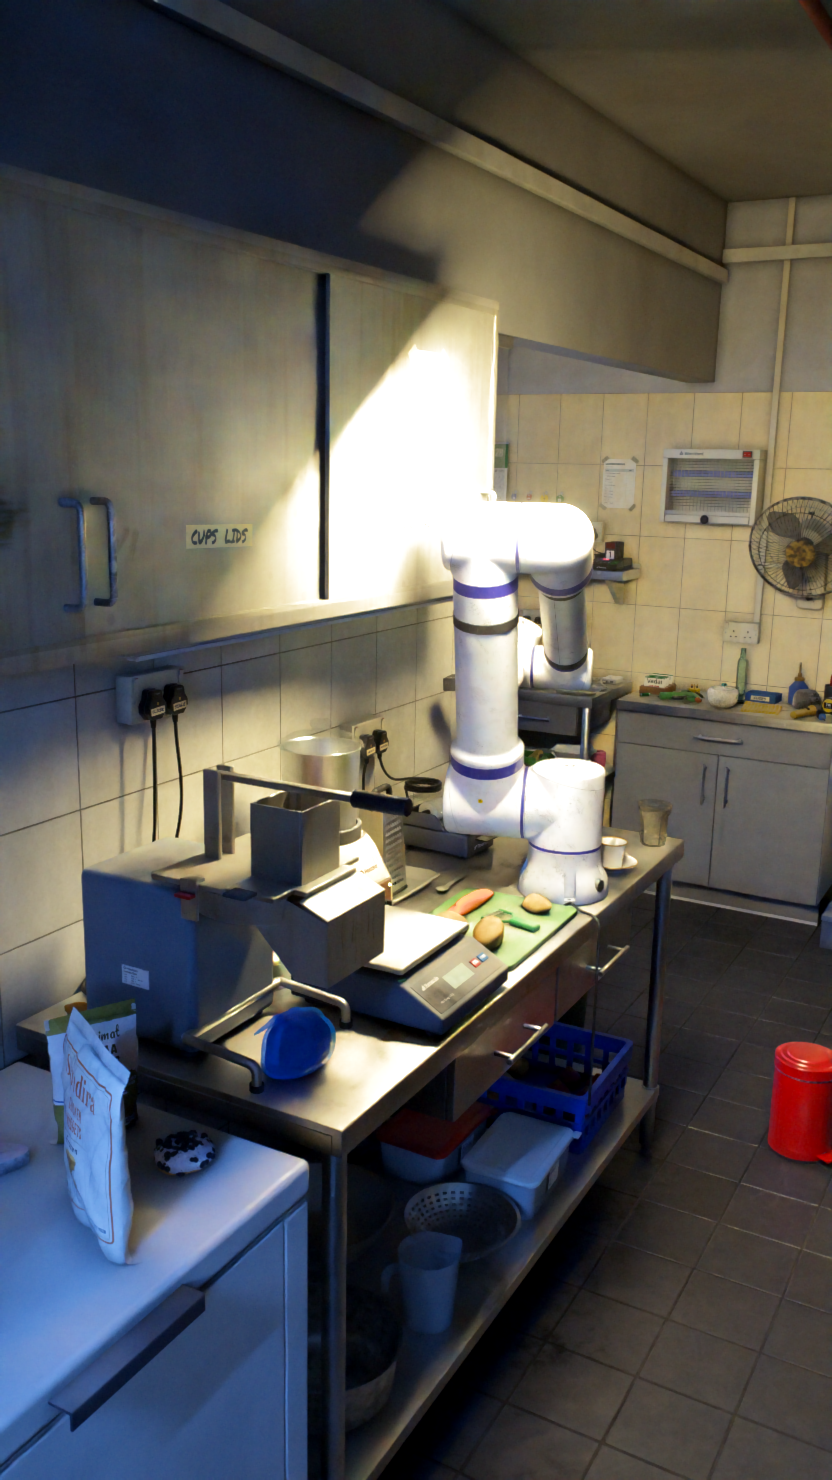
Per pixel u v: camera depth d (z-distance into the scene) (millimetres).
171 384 1809
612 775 5452
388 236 2751
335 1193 1782
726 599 5215
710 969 4509
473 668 2471
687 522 5121
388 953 2076
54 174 1896
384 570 2384
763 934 4858
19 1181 1644
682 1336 2606
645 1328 2628
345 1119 1757
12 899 2015
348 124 2561
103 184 1987
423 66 2787
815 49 3092
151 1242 1522
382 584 2385
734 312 4975
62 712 2060
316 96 2453
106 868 1951
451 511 2347
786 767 4835
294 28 2364
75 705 2086
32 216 1523
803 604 5018
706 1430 2353
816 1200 3099
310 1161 2705
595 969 2556
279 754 2639
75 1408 1282
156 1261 1486
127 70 2001
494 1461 2270
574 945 2479
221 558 1964
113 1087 1429
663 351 4465
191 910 1816
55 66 1871
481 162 3023
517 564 2341
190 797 2390
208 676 2391
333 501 2196
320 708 2758
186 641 1882
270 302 1990
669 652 5381
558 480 5480
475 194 3078
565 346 3688
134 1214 1578
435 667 3220
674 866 5145
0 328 1503
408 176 2792
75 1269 1469
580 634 2651
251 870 1851
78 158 1934
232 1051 1844
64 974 2146
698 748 4996
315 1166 2700
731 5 2808
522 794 2613
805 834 4848
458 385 2551
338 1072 1892
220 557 1962
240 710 2496
